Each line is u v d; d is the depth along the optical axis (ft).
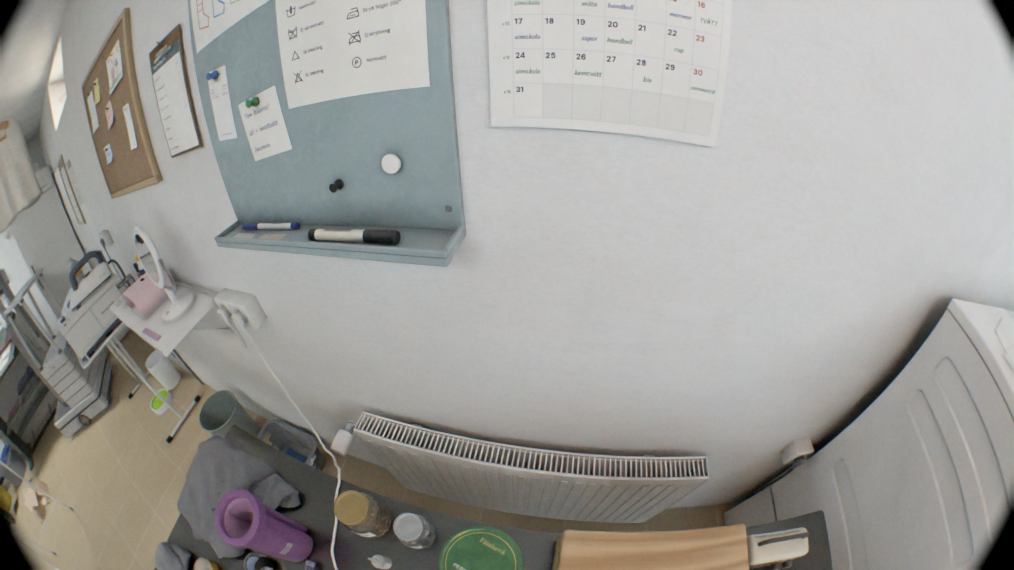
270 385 3.138
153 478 2.738
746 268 1.167
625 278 1.328
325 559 1.299
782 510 1.939
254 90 1.026
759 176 0.936
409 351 1.942
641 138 0.980
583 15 0.765
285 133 1.143
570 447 2.364
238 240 1.321
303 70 0.962
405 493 3.651
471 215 1.291
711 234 1.122
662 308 1.382
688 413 1.848
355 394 2.547
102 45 0.714
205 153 1.319
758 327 1.331
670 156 0.991
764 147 0.870
